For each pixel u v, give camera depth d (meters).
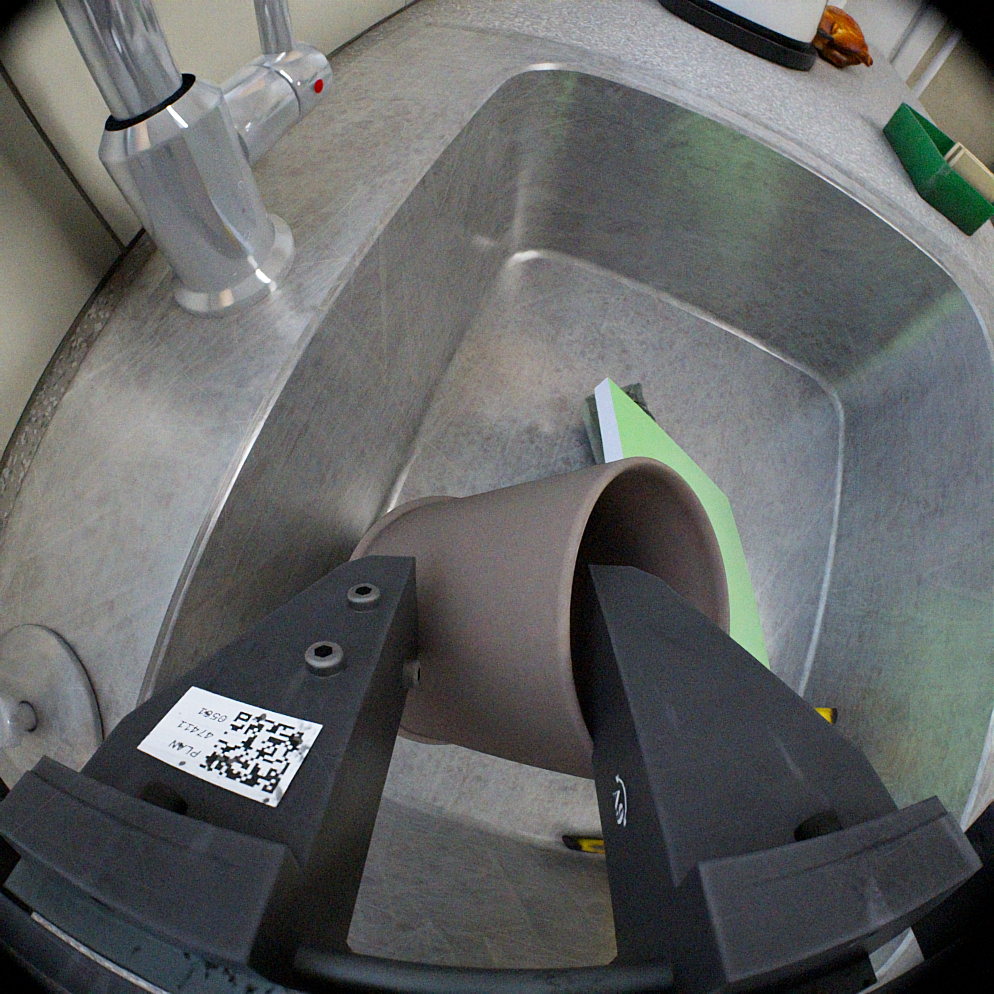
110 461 0.138
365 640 0.074
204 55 0.135
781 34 0.240
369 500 0.283
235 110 0.106
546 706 0.081
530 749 0.091
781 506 0.331
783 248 0.277
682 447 0.338
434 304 0.266
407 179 0.177
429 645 0.106
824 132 0.234
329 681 0.064
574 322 0.361
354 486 0.251
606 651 0.078
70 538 0.130
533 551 0.091
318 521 0.220
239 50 0.151
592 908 0.191
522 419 0.336
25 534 0.128
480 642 0.093
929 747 0.161
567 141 0.273
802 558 0.321
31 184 0.097
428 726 0.120
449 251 0.253
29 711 0.103
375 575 0.094
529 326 0.357
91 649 0.121
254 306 0.156
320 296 0.158
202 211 0.113
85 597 0.125
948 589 0.194
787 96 0.246
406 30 0.222
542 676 0.081
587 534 0.156
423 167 0.181
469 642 0.096
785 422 0.351
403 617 0.090
